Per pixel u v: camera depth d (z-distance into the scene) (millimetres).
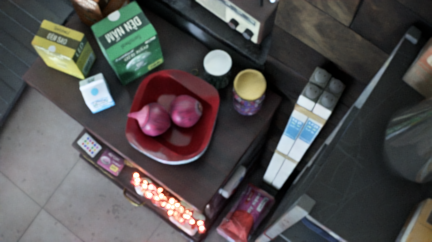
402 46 764
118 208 2180
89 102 1280
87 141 1941
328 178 708
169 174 1313
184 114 1246
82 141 1941
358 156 717
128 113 1355
